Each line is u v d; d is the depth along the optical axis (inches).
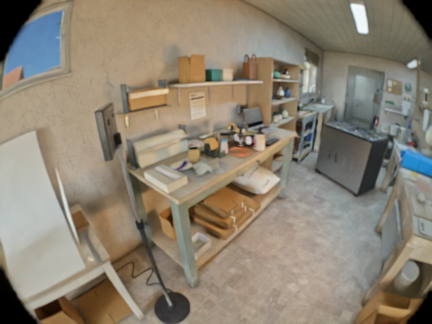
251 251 69.43
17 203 31.71
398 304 27.51
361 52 158.30
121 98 51.50
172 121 68.40
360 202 92.23
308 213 87.86
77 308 41.62
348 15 71.04
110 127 24.41
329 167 112.75
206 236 69.34
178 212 42.13
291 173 125.20
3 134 26.62
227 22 73.51
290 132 85.34
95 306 43.92
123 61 48.16
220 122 88.87
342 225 78.11
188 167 52.15
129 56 48.98
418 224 31.60
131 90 53.14
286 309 47.31
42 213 37.22
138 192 60.21
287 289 53.67
